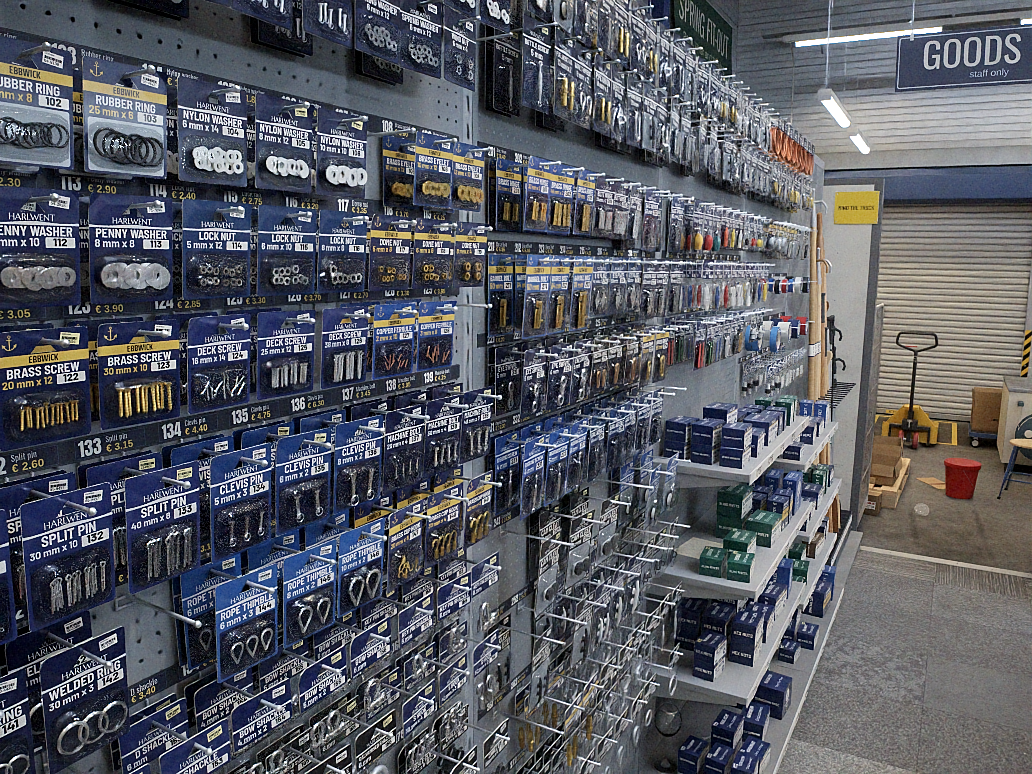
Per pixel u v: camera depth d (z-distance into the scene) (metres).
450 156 1.173
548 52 1.363
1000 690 3.255
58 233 0.675
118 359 0.741
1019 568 4.617
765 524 2.558
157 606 0.807
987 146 8.504
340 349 1.010
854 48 9.211
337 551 1.103
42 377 0.673
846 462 4.906
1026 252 8.548
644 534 2.337
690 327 2.523
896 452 6.391
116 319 0.793
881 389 9.551
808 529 3.176
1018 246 8.574
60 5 0.716
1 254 0.633
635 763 2.482
